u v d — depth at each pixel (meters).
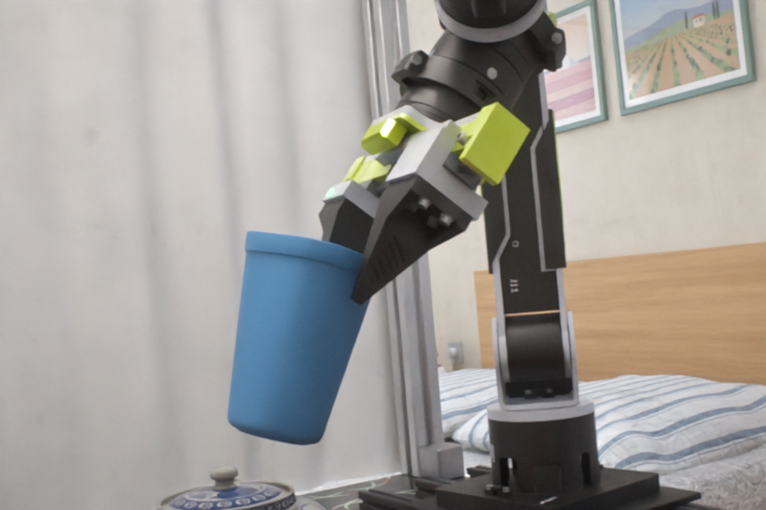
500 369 0.802
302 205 1.121
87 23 0.984
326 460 1.119
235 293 1.044
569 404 0.791
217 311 1.036
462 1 0.475
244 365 0.474
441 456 1.067
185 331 1.036
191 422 1.034
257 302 0.476
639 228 2.773
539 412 0.785
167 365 1.012
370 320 1.138
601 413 2.077
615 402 2.127
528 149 0.793
